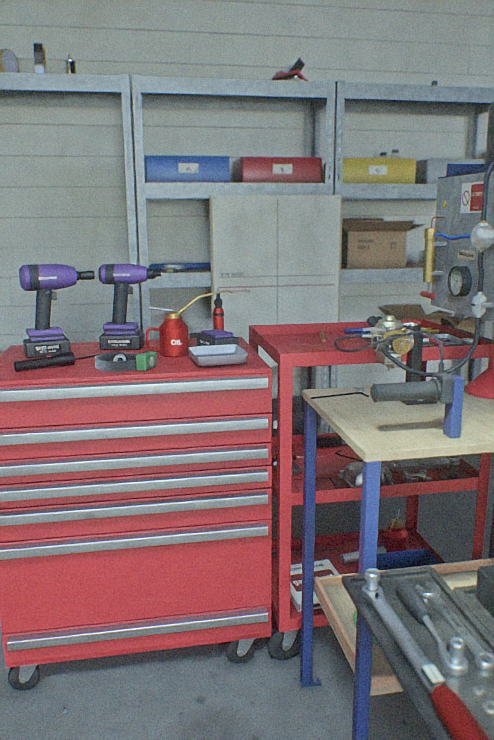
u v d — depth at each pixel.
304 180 2.946
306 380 3.540
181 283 2.911
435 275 1.455
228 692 1.625
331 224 2.944
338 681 1.661
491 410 1.308
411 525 2.157
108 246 3.194
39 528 1.488
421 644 0.918
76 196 3.113
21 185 3.056
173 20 3.010
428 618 0.948
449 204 1.374
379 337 1.341
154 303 3.301
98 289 3.233
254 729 1.505
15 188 3.055
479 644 0.916
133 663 1.735
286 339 1.832
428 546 2.038
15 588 1.512
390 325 1.328
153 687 1.644
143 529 1.537
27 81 2.608
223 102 3.126
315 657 1.754
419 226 3.137
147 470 1.504
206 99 3.108
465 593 1.038
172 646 1.645
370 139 3.307
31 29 2.911
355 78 3.222
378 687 1.227
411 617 0.981
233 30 3.067
